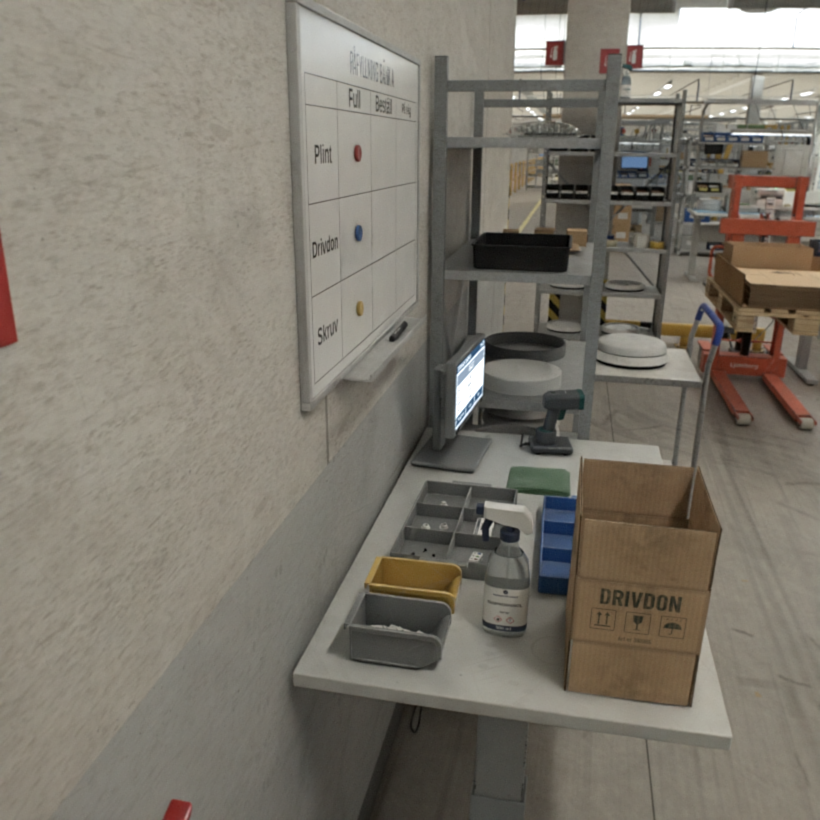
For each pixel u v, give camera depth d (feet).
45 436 2.024
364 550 5.368
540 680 4.053
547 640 4.387
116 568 2.411
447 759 7.246
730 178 18.112
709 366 10.111
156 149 2.453
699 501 4.040
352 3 4.369
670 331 22.294
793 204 17.842
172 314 2.643
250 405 3.380
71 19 1.980
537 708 3.847
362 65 4.533
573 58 20.237
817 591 9.997
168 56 2.473
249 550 3.491
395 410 6.380
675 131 19.763
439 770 7.114
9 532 1.911
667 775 7.036
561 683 4.029
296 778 4.431
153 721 2.707
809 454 14.544
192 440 2.862
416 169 6.301
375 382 5.629
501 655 4.256
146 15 2.324
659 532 3.553
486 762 4.354
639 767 7.135
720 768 7.107
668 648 3.743
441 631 4.199
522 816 4.406
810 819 6.520
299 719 4.408
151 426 2.562
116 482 2.378
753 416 15.866
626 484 4.322
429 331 7.708
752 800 6.737
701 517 3.949
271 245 3.474
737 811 6.624
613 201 19.524
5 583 1.908
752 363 18.937
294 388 3.924
